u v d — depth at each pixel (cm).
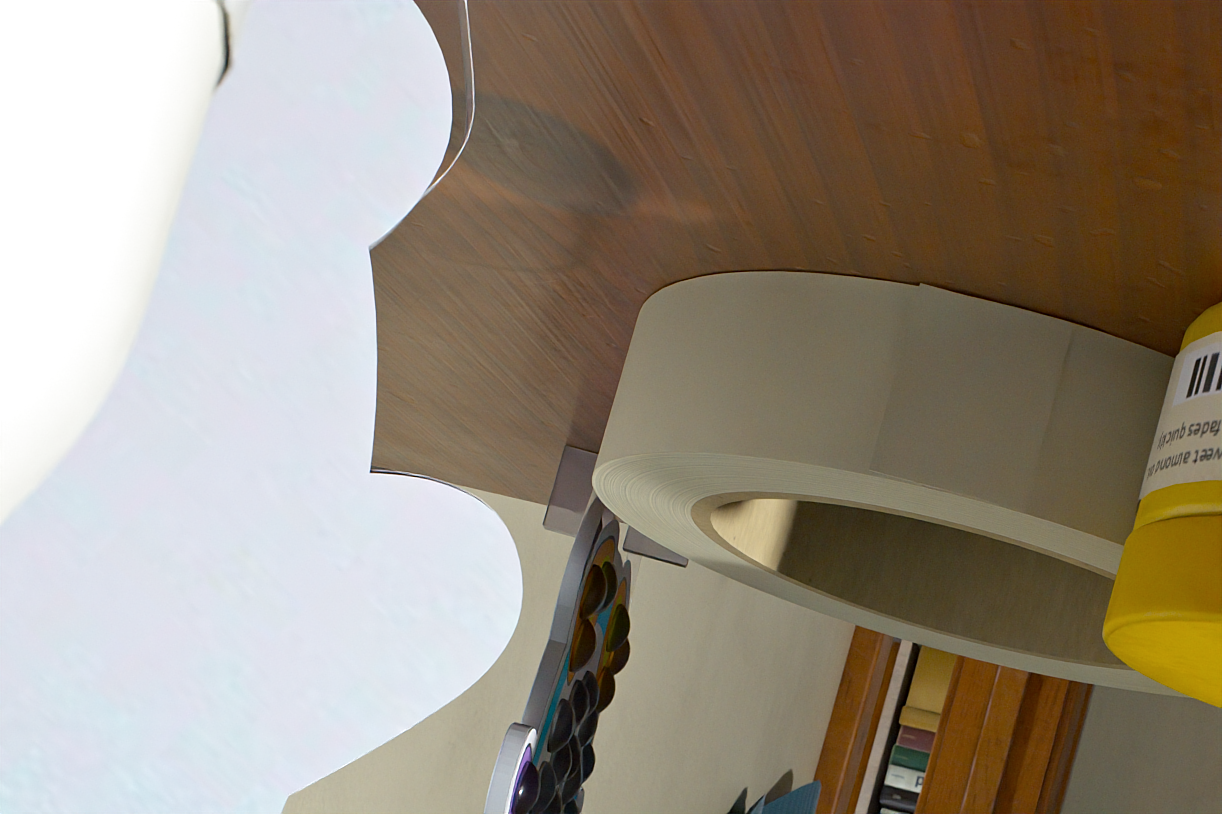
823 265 29.2
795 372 29.3
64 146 5.5
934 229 26.8
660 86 24.8
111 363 6.3
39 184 5.5
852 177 25.9
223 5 6.3
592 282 32.6
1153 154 23.1
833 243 28.2
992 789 242.0
